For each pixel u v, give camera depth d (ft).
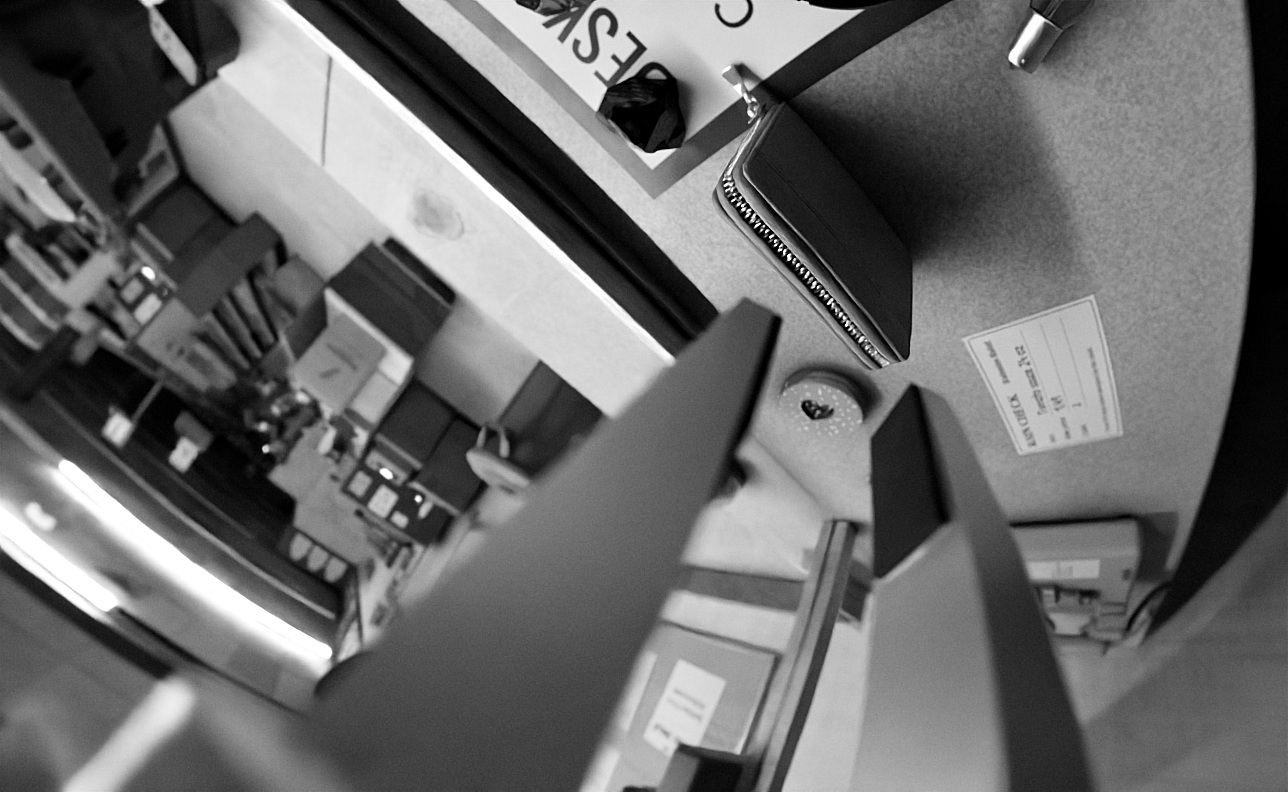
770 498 1.746
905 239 0.679
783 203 0.473
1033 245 0.562
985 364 0.794
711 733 3.408
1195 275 0.415
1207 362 0.488
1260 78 1.059
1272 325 1.563
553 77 0.678
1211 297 0.416
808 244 0.486
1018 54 0.345
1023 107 0.420
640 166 0.783
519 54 0.655
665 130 0.641
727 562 4.766
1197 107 0.272
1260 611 1.096
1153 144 0.342
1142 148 0.356
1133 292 0.507
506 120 0.792
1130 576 0.887
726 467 0.170
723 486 1.571
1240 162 0.273
